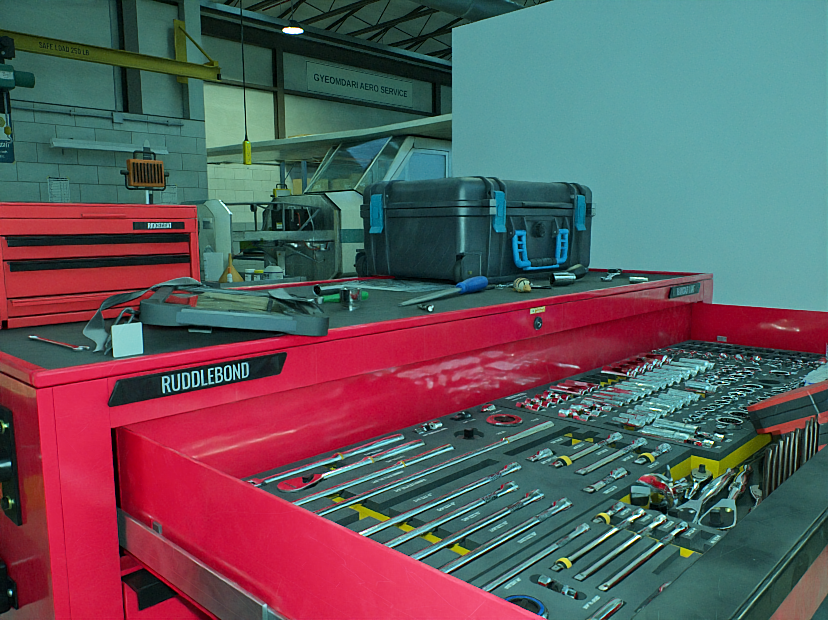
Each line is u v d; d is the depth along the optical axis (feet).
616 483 2.384
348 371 2.709
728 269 5.869
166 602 2.226
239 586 1.661
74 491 1.985
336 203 19.234
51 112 23.763
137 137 25.983
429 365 3.145
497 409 3.348
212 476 1.733
